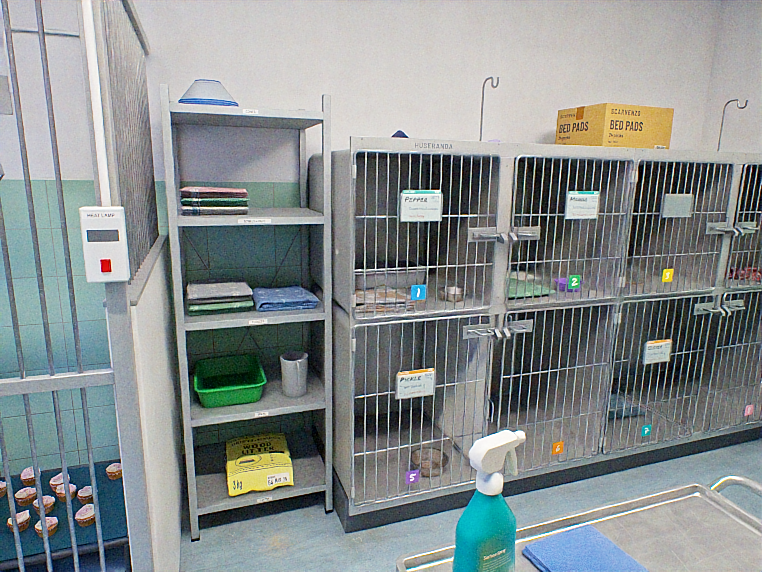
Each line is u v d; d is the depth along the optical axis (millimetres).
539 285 2424
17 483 2088
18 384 1045
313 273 2383
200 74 2145
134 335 1131
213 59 2150
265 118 1850
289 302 2040
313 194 2286
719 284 2431
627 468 2571
